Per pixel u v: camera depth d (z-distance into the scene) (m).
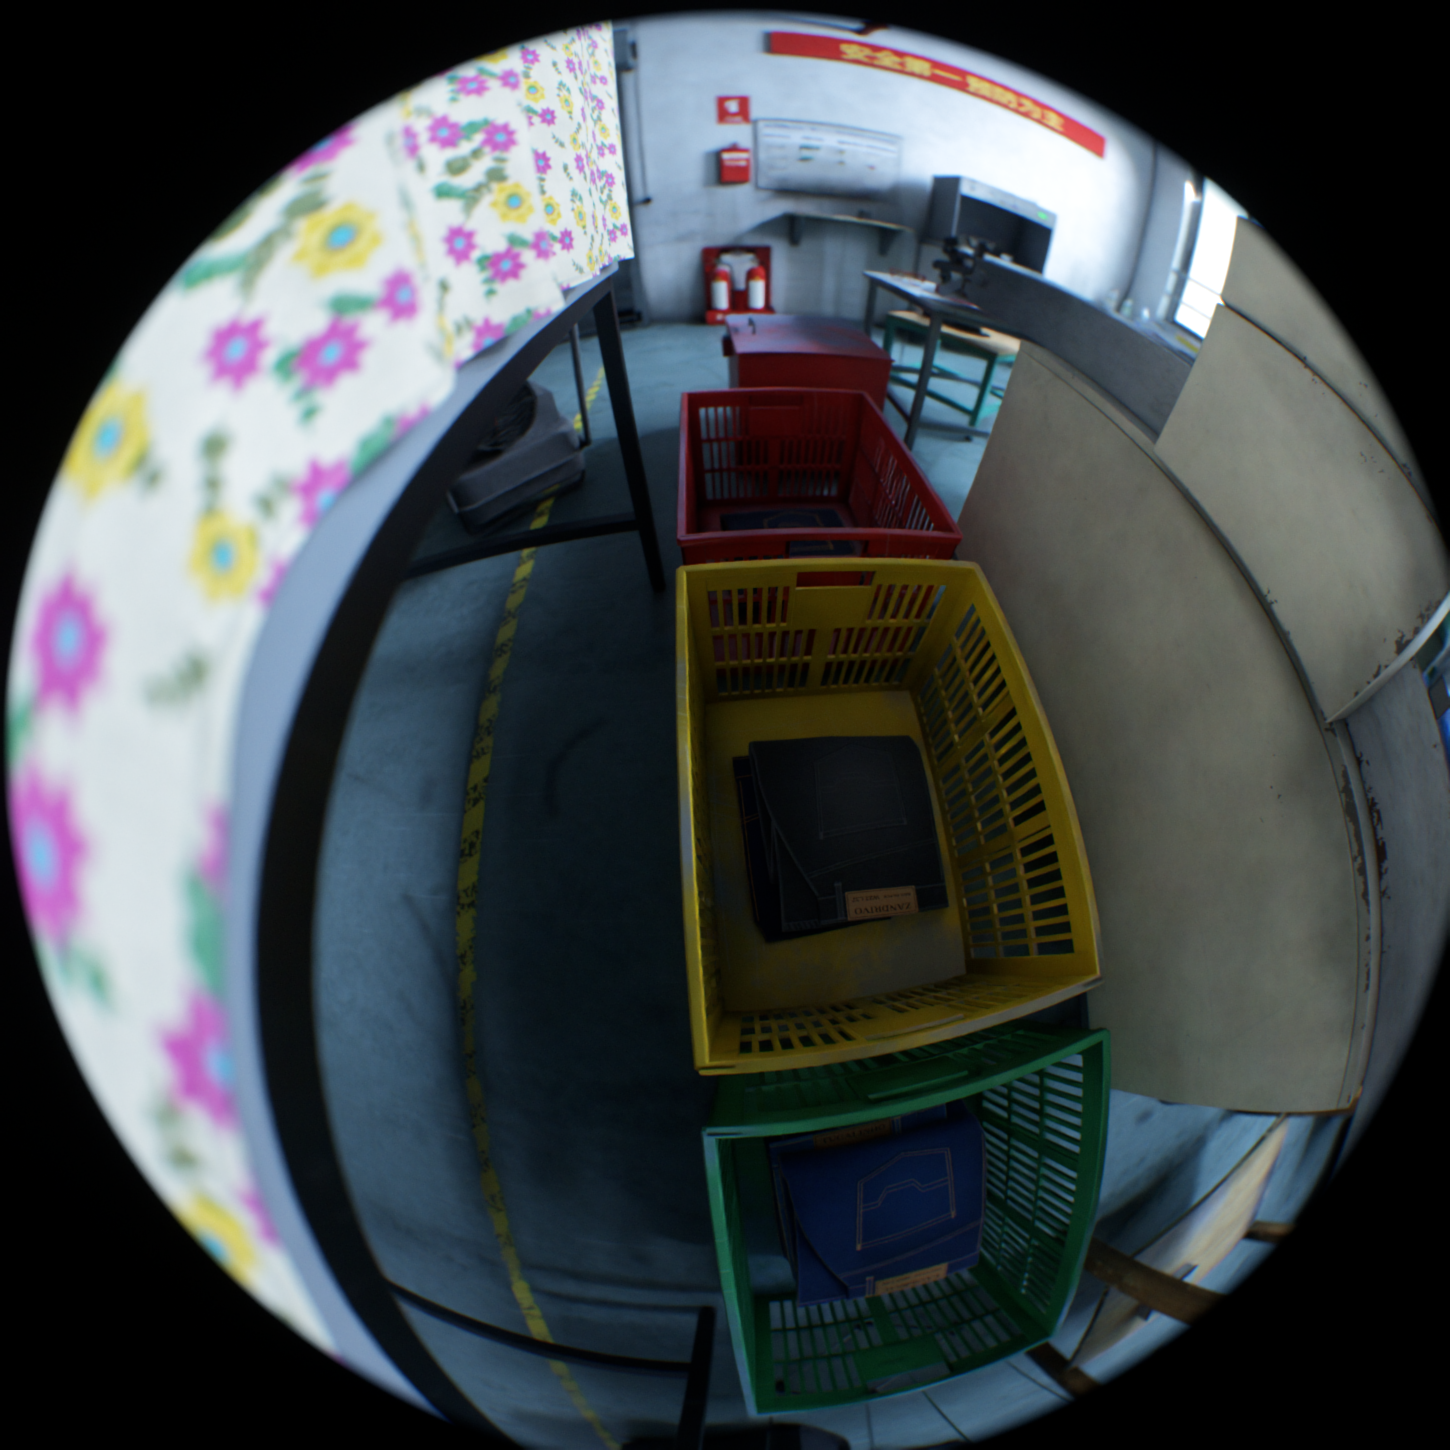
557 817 0.794
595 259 0.213
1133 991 0.410
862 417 0.868
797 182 1.204
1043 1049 0.336
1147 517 0.359
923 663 0.790
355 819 0.787
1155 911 0.398
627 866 0.757
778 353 0.842
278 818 0.076
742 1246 0.385
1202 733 0.333
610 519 0.824
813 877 0.648
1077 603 0.539
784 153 0.982
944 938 0.678
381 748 0.861
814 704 0.867
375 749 0.860
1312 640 0.146
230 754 0.056
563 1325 0.306
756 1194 0.497
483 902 0.724
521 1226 0.442
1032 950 0.471
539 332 0.225
